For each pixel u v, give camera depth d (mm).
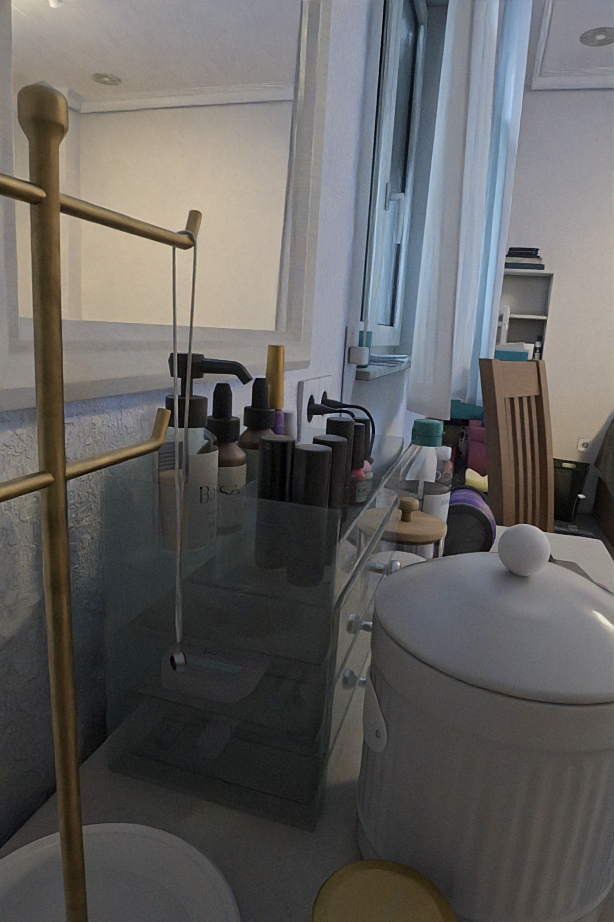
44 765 361
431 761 255
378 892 238
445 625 258
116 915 260
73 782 210
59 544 189
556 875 248
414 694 257
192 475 318
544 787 236
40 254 168
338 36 761
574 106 3317
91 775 354
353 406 871
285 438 322
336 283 904
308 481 297
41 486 179
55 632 195
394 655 268
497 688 231
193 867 278
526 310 3592
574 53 3010
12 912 257
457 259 996
